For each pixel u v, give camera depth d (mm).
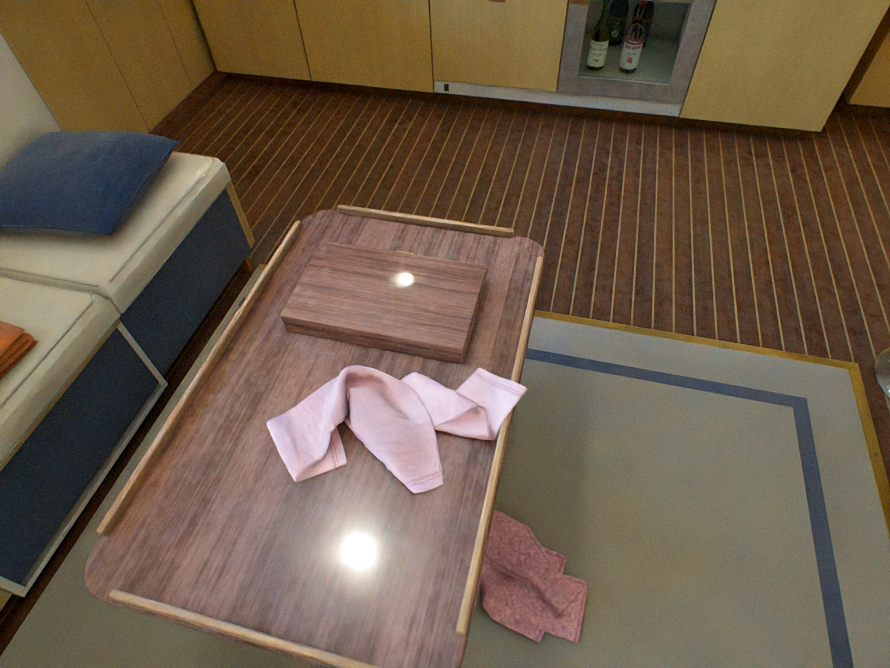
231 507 872
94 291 1307
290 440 927
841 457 1421
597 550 1293
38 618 1236
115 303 1321
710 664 1144
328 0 2315
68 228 1328
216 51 2628
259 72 2657
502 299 1132
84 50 2012
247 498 880
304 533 843
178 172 1558
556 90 2386
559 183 2184
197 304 1657
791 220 2007
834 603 1208
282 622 766
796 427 1478
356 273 1122
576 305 1780
